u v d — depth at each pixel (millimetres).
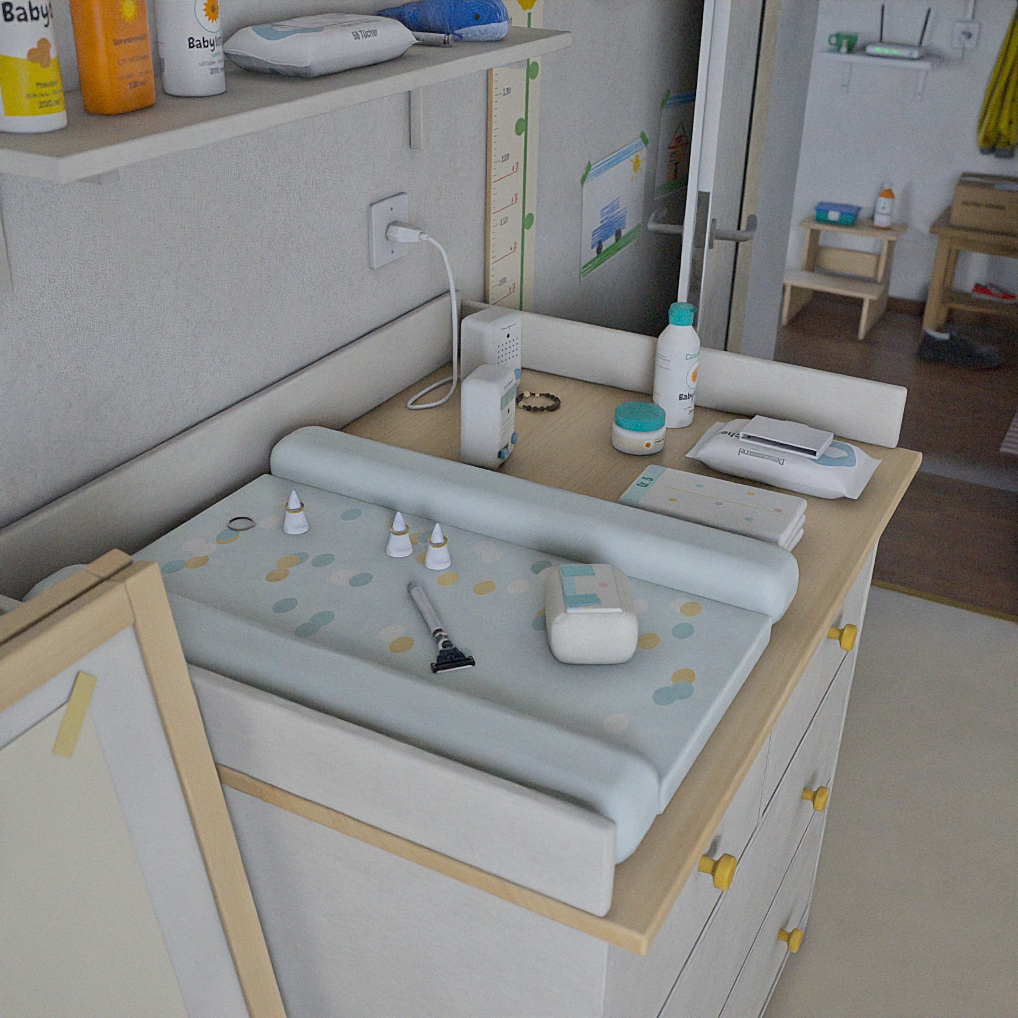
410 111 1712
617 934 948
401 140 1716
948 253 4583
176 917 1024
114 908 961
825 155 4955
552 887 960
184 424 1455
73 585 940
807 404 1742
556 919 973
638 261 2622
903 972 2088
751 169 2934
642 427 1654
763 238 3417
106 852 950
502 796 946
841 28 4735
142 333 1357
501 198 1989
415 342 1838
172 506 1437
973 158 4707
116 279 1303
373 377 1758
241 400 1539
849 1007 2022
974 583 3206
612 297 2542
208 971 1063
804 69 3375
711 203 2093
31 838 887
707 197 2085
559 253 2263
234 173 1427
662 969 1189
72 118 1074
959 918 2197
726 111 2140
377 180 1687
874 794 2479
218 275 1445
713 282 2397
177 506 1445
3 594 1240
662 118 2545
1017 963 2112
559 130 2142
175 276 1381
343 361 1680
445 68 1397
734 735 1153
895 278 5025
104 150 983
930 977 2080
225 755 1084
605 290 2499
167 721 993
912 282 5000
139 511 1389
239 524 1405
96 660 931
